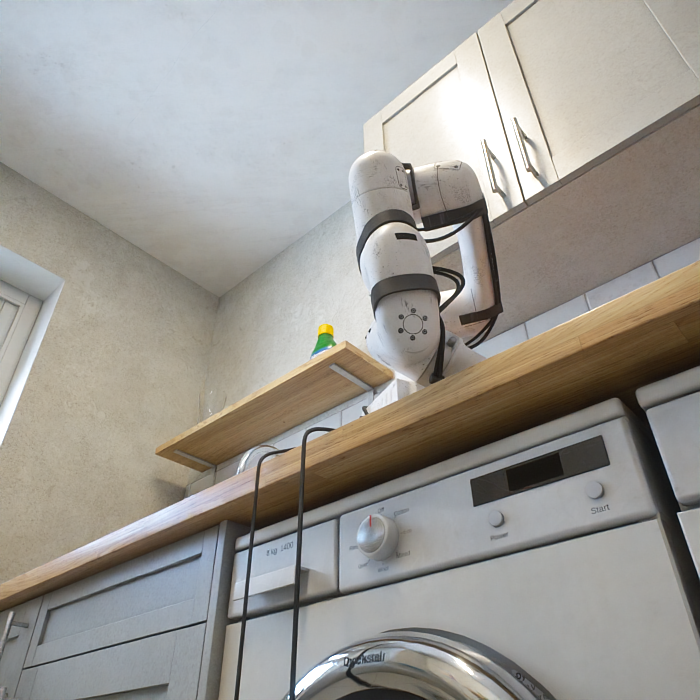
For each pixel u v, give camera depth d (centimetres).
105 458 199.1
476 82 144.0
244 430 190.3
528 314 140.6
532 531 57.3
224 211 234.7
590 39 122.8
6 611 134.1
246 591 70.0
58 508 180.7
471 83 145.4
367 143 169.3
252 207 233.1
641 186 110.9
